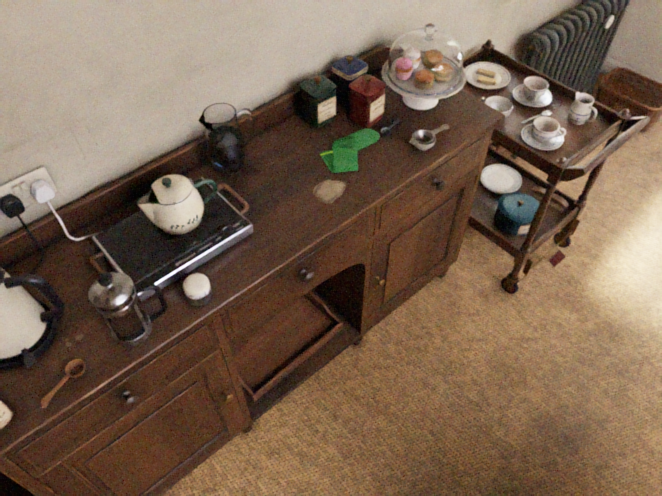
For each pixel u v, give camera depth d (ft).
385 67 5.925
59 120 4.367
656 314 7.749
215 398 5.488
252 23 5.055
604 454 6.545
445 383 7.116
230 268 4.667
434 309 7.816
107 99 4.537
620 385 7.088
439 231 6.838
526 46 8.418
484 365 7.272
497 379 7.147
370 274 6.204
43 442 4.035
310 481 6.368
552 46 8.311
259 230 4.930
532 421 6.798
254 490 6.309
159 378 4.556
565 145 6.514
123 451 4.911
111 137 4.774
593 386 7.081
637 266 8.273
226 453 6.571
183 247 4.617
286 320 7.209
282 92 5.837
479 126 5.816
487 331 7.591
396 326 7.646
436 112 5.966
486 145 6.232
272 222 4.988
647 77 10.323
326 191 5.226
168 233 4.690
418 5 6.486
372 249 5.861
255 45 5.228
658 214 8.924
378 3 6.013
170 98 4.942
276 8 5.136
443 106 6.030
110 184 4.950
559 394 7.016
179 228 4.581
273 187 5.265
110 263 4.602
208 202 4.938
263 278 4.617
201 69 4.980
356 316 6.916
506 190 8.093
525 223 7.418
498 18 7.840
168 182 4.429
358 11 5.880
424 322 7.684
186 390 5.025
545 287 8.043
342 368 7.254
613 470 6.430
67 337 4.260
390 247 6.148
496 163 8.537
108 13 4.128
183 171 5.374
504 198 7.649
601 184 9.356
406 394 7.025
